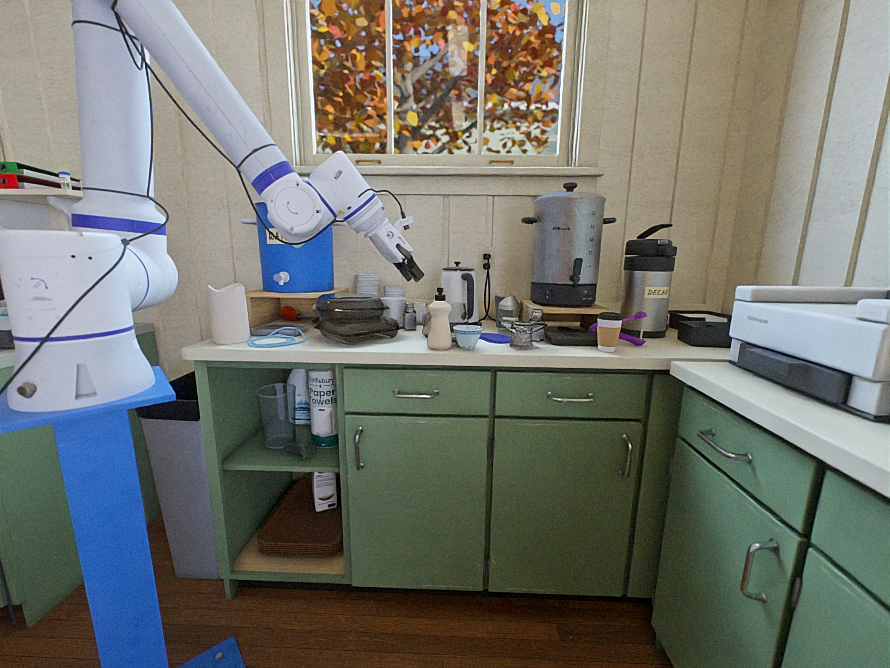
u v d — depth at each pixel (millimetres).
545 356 1074
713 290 1623
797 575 679
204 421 1197
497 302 1453
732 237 1577
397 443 1169
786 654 686
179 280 1694
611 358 1069
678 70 1468
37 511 1253
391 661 1149
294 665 1135
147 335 1684
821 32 1202
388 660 1152
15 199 1482
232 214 1644
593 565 1228
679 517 1021
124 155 789
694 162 1529
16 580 1196
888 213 1005
